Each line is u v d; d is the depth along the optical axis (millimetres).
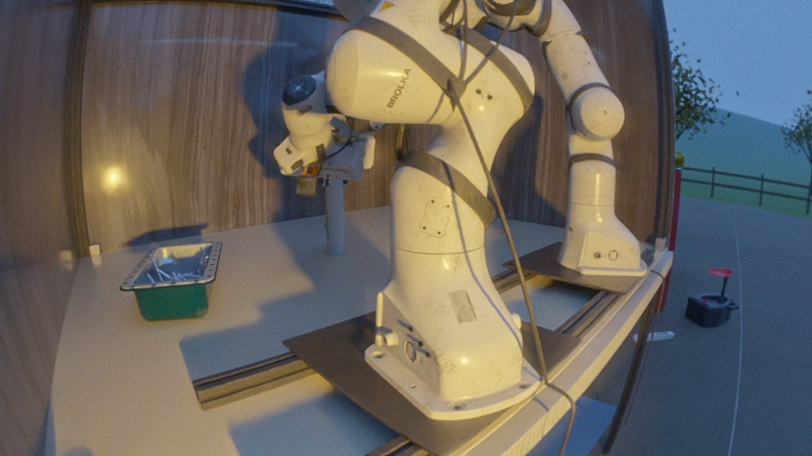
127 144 1070
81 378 378
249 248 1132
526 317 653
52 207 585
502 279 764
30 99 387
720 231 5390
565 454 1056
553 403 410
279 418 386
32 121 412
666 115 988
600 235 756
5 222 281
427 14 357
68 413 300
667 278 2494
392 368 425
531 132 1428
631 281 694
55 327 454
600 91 659
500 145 1545
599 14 1105
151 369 445
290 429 369
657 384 1672
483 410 347
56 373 369
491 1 695
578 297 727
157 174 1172
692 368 1734
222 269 922
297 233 1337
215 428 352
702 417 1302
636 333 2287
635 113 1102
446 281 410
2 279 250
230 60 1281
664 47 940
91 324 543
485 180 425
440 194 398
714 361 1740
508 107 412
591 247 766
